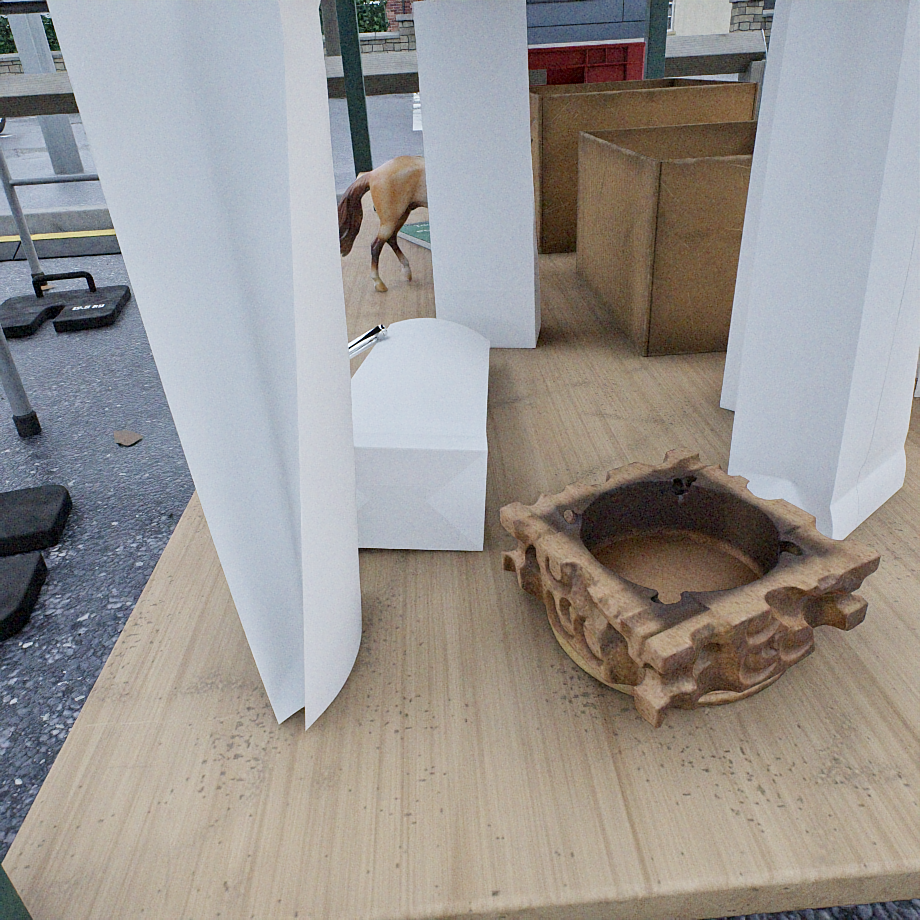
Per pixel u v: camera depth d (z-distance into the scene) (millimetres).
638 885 203
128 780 243
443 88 509
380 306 711
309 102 187
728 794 226
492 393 510
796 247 306
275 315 196
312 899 204
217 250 198
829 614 270
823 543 267
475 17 483
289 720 262
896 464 363
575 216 847
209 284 200
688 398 486
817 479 327
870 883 206
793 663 259
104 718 267
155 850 220
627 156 552
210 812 230
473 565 337
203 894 207
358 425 349
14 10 1659
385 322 665
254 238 191
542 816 223
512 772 238
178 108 177
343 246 756
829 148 290
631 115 796
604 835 217
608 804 226
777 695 260
